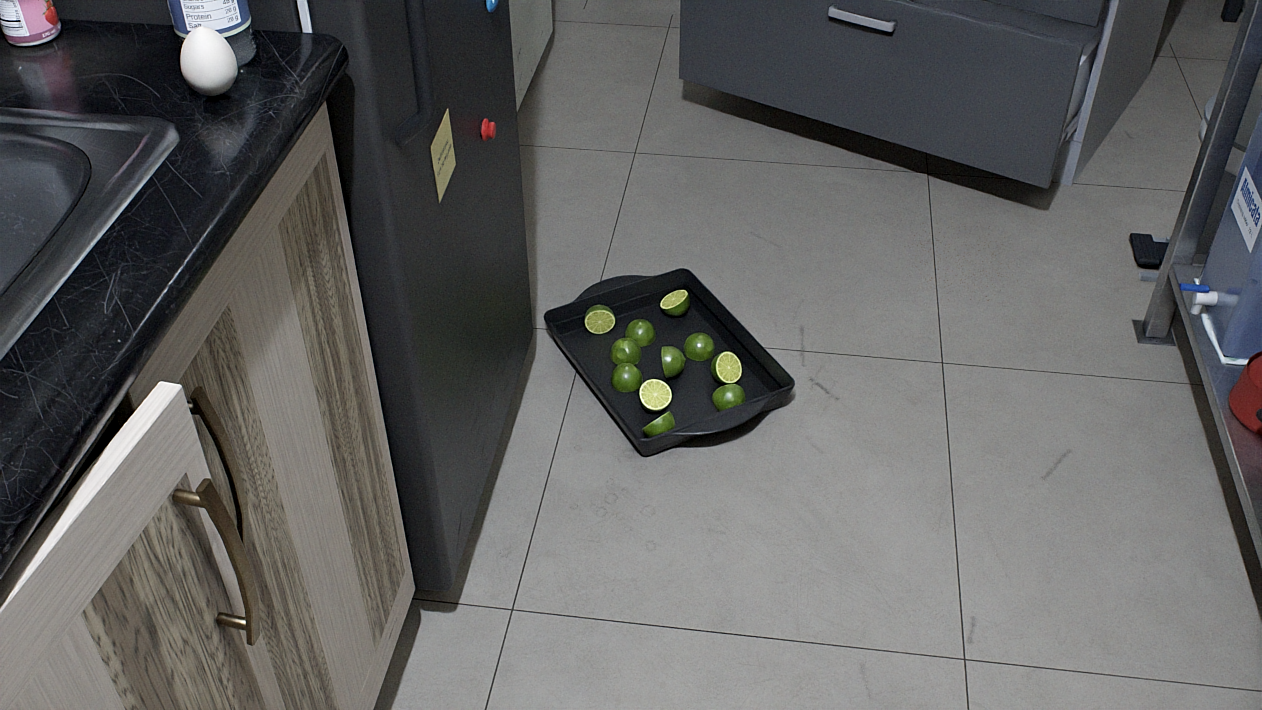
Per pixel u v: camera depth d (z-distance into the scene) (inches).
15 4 40.91
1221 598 66.19
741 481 73.07
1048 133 87.31
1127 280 87.99
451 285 57.76
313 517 46.59
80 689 29.16
